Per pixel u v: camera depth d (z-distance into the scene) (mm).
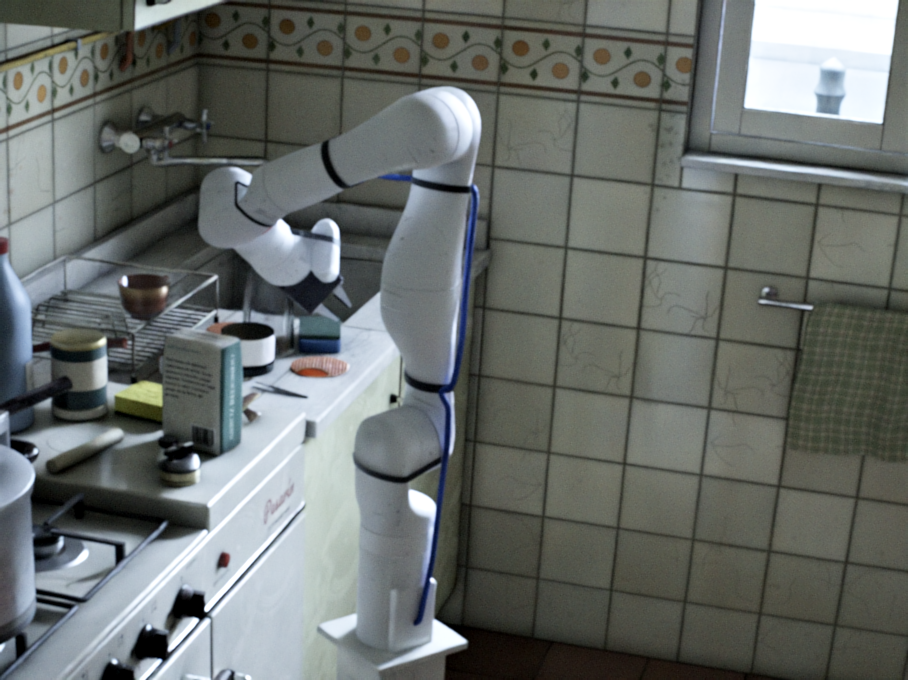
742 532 3467
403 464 2128
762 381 3348
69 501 2179
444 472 2173
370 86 3345
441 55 3288
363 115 3369
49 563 2081
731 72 3197
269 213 2139
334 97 3372
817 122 3188
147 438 2383
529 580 3626
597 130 3263
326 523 2720
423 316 2075
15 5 2413
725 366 3357
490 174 3345
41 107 2835
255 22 3360
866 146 3180
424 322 2079
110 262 2906
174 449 2235
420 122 1968
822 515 3410
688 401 3401
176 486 2238
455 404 3411
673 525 3499
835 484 3381
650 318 3363
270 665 2509
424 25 3277
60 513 2147
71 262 2983
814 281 3255
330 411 2568
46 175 2889
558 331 3422
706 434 3417
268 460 2382
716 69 3205
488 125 3313
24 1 2408
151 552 2133
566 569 3595
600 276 3359
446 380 2145
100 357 2408
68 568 2079
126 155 3177
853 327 3199
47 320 2613
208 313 2939
